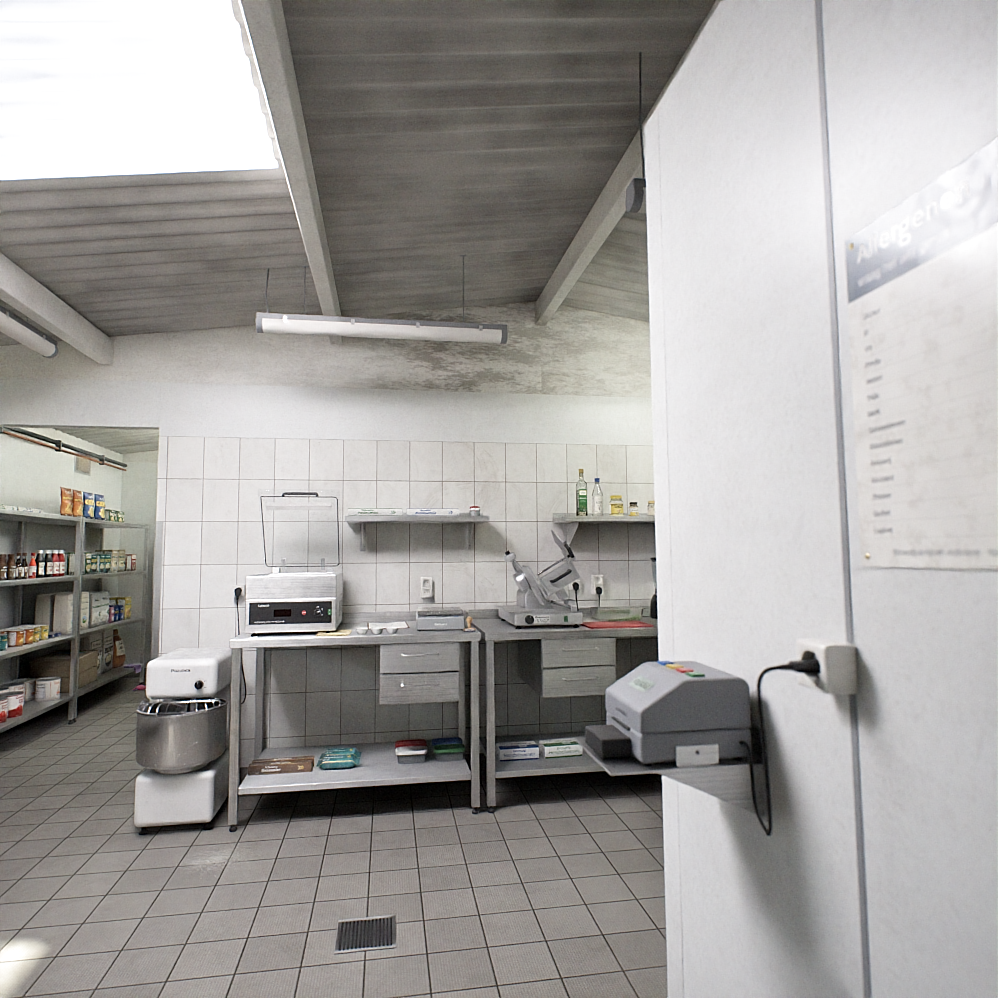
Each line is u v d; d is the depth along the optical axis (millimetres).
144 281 3267
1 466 4997
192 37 1847
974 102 676
